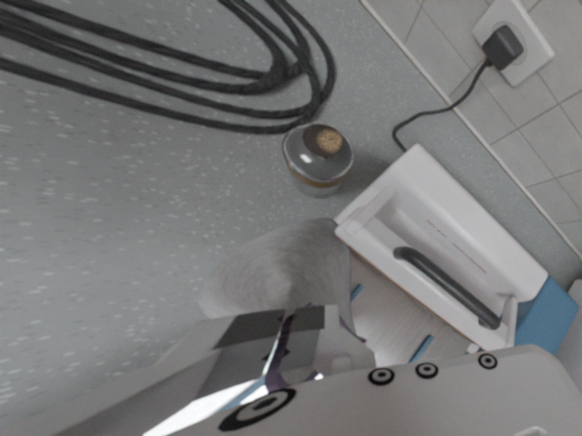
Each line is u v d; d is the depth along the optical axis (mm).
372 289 364
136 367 333
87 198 330
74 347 326
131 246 333
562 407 116
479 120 513
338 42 425
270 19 394
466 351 465
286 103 386
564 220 602
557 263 633
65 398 326
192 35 366
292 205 378
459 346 423
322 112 405
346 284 298
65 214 327
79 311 326
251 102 372
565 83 371
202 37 368
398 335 377
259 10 391
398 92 469
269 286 156
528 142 487
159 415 106
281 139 379
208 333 110
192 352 106
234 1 380
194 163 348
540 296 452
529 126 459
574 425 110
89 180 331
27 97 332
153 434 290
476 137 569
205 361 105
